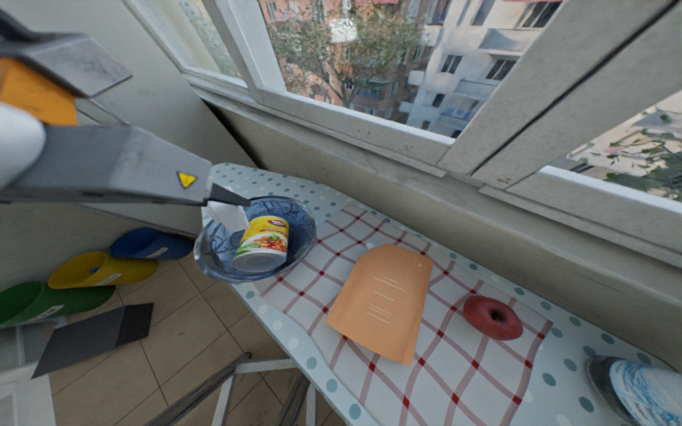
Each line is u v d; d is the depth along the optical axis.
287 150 0.615
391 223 0.385
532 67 0.141
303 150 0.534
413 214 0.443
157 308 0.944
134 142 0.073
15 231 0.722
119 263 0.904
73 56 0.083
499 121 0.182
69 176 0.067
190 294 0.989
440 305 0.278
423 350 0.242
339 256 0.334
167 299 0.973
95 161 0.069
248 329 0.881
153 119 0.548
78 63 0.085
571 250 0.215
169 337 0.860
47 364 0.699
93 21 0.379
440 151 0.252
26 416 0.694
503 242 0.326
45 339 0.855
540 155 0.184
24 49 0.071
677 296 0.181
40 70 0.076
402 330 0.231
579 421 0.200
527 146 0.184
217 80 0.576
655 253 0.189
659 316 0.253
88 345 0.738
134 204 0.672
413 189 0.293
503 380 0.222
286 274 0.311
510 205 0.264
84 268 0.908
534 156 0.188
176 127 0.602
